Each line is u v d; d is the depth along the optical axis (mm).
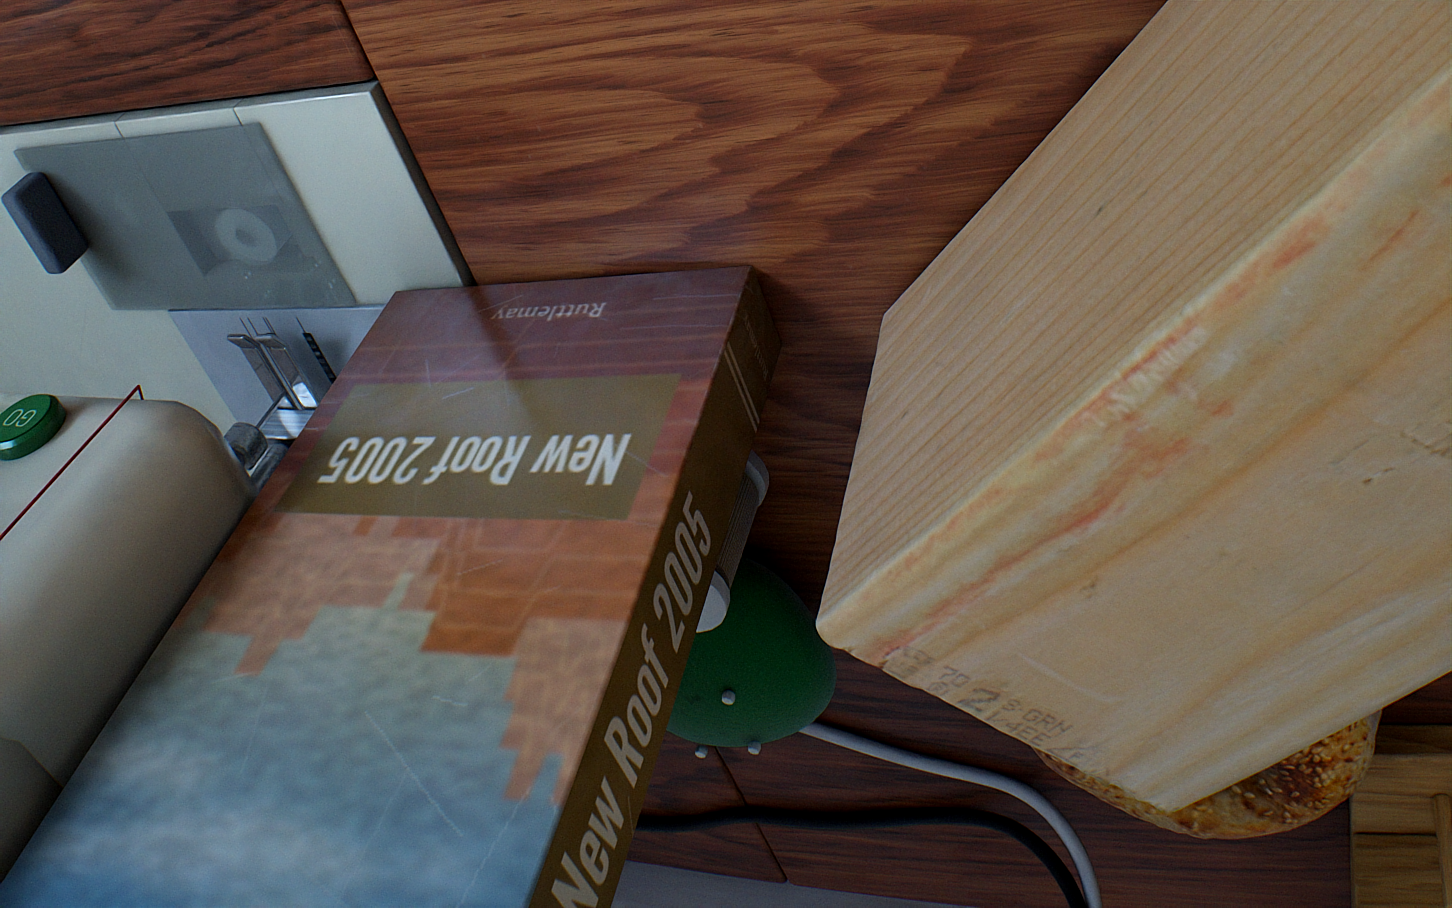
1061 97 261
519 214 322
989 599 208
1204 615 197
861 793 419
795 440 335
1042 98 262
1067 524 194
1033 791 384
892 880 446
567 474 260
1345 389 167
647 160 301
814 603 369
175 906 190
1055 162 248
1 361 435
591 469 260
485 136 312
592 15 284
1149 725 216
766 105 283
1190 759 219
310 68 318
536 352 301
